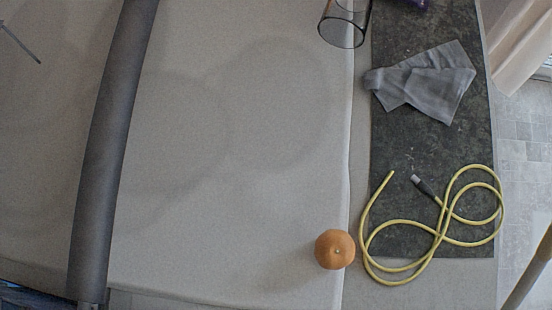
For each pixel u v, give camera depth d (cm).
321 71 70.5
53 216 64.4
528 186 151.6
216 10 75.1
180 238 63.0
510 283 140.3
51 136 68.8
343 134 67.2
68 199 65.3
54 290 60.7
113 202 60.2
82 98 70.7
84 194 57.9
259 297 60.0
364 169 65.5
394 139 66.6
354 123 67.9
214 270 61.4
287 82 70.2
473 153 65.4
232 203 64.2
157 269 61.6
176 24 74.5
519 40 117.8
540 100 162.8
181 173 65.7
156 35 73.5
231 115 68.8
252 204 63.9
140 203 64.8
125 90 63.7
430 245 61.2
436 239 60.9
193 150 67.1
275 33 72.8
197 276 61.1
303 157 66.2
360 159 66.1
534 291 138.3
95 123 61.3
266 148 66.9
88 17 76.2
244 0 75.6
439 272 60.1
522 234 145.9
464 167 64.2
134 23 66.6
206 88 70.4
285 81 70.2
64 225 63.9
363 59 71.3
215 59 71.9
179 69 71.7
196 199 64.7
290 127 67.8
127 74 64.4
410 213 62.9
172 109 69.2
